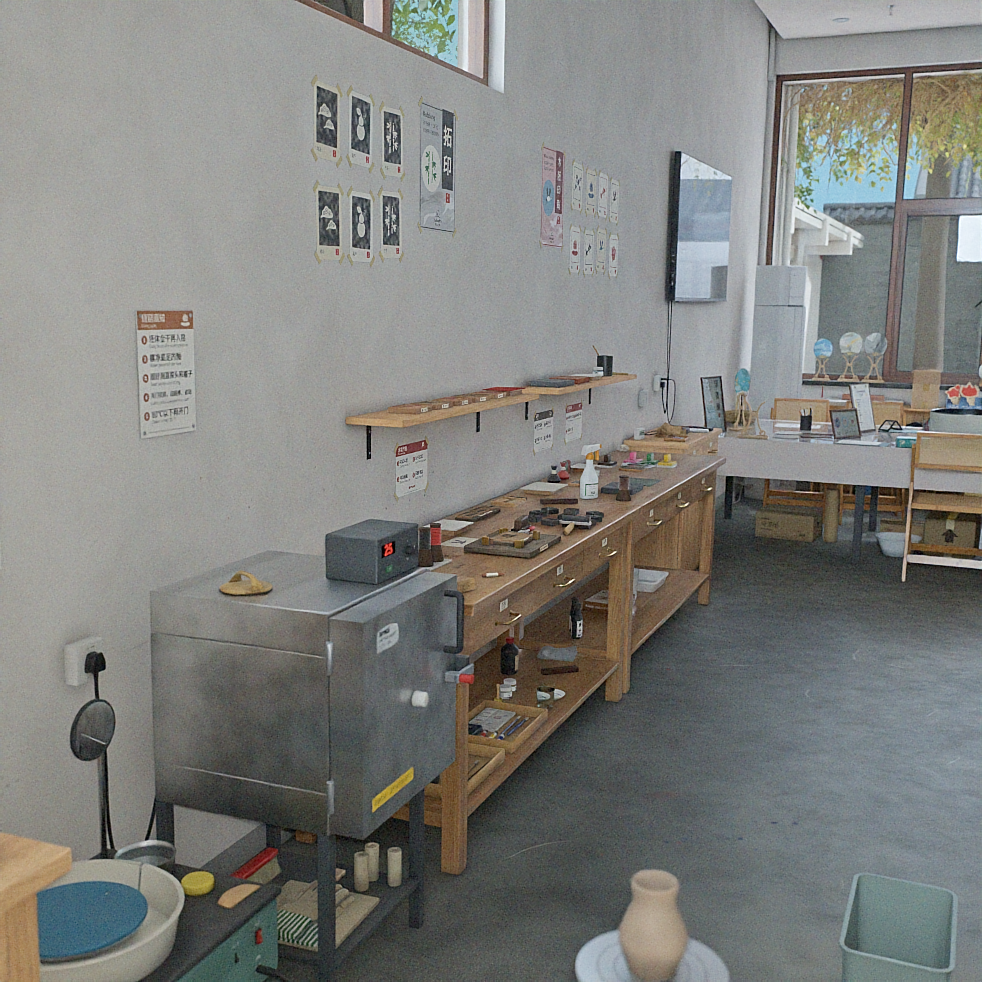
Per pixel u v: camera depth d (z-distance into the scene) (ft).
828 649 18.229
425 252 13.413
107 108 8.487
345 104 11.536
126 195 8.734
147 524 9.235
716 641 18.548
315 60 10.979
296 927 8.934
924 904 8.487
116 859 8.088
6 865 5.553
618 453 20.689
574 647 16.001
